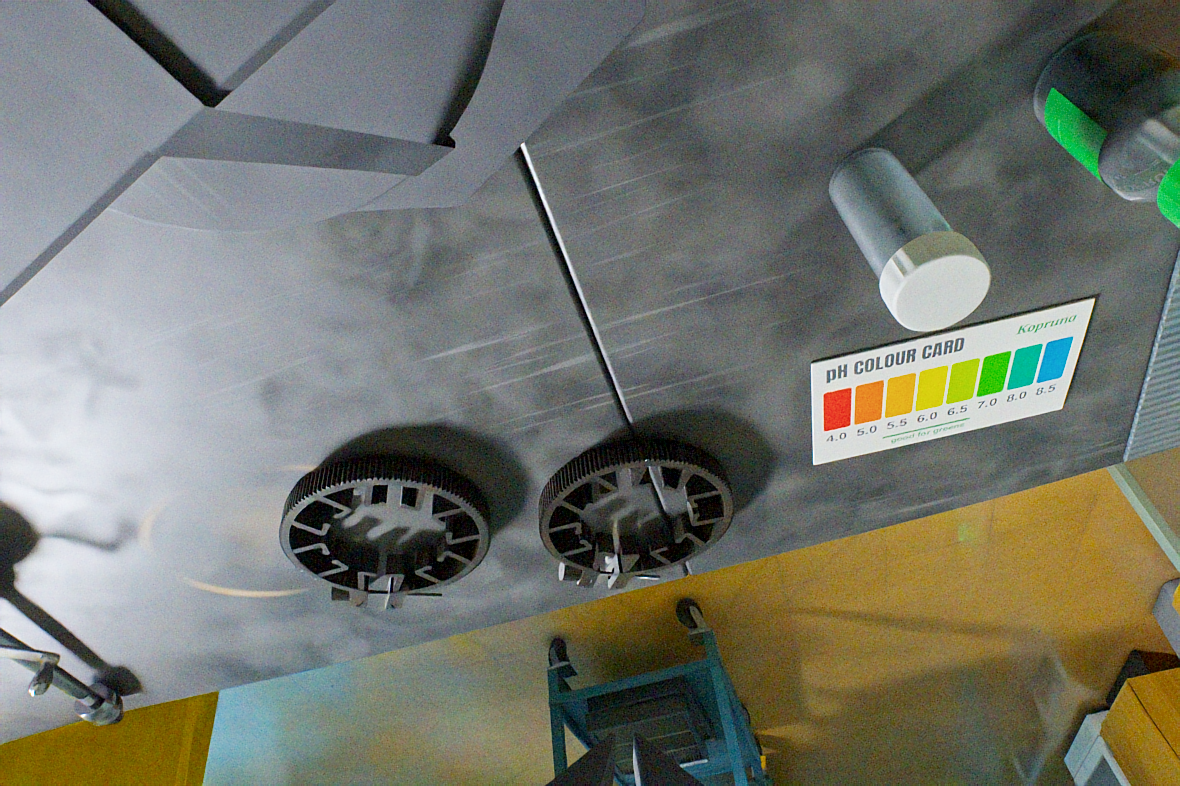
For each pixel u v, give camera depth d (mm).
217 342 305
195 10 92
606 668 2538
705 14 238
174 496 366
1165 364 376
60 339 294
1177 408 402
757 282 314
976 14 246
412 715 2629
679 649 2501
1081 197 302
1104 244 320
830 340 342
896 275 235
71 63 93
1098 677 3172
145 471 351
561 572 434
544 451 373
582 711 2273
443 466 372
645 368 341
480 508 379
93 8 89
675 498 411
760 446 388
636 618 2328
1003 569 2381
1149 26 255
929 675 2898
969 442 406
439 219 277
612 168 271
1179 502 1847
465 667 2424
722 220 291
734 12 238
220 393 323
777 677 2740
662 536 424
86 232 264
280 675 499
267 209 176
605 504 408
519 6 220
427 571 412
